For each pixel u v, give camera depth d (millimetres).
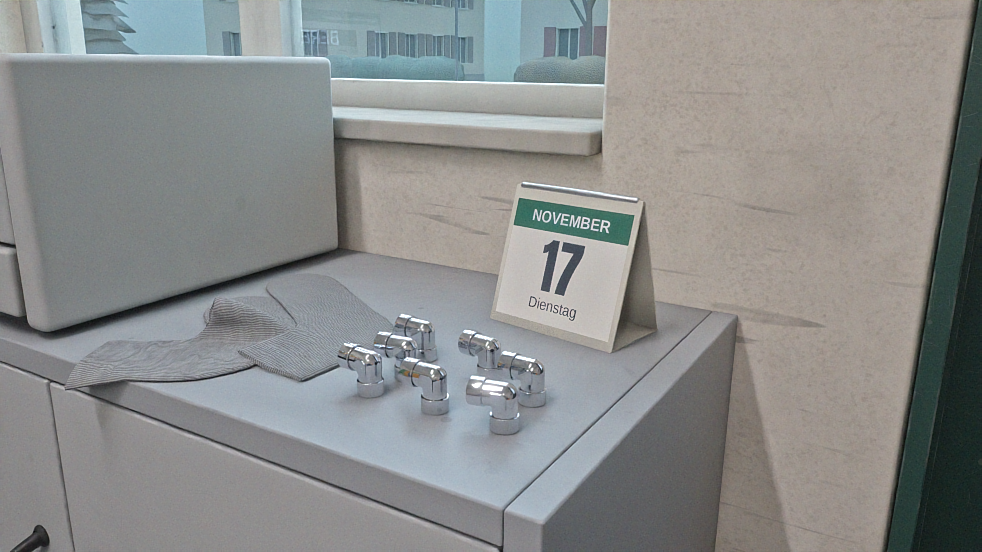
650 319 676
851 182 650
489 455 460
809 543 739
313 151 866
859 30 622
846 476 707
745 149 689
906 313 651
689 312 728
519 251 692
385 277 836
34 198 609
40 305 629
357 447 468
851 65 631
